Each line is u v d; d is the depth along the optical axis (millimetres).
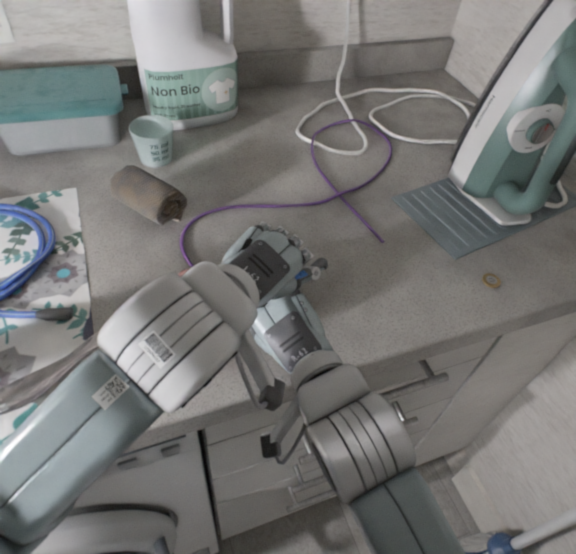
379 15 876
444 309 562
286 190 683
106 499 630
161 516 730
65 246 574
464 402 897
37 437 248
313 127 801
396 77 951
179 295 250
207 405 457
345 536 1203
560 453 931
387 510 296
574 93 526
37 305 514
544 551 1040
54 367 464
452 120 858
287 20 822
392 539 288
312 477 918
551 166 576
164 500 715
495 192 678
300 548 1176
